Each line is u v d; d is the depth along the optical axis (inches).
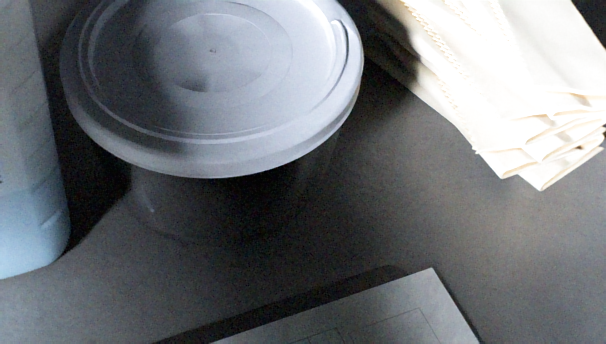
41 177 17.83
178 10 19.38
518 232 20.49
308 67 18.57
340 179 21.16
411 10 22.15
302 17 19.40
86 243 19.91
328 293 19.27
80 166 21.10
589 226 20.65
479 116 21.32
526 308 19.38
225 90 18.13
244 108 17.88
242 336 18.58
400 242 20.22
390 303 19.15
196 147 17.13
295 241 20.14
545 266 20.00
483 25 21.12
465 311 19.28
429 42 21.52
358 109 22.41
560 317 19.28
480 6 21.32
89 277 19.42
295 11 19.49
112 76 18.24
